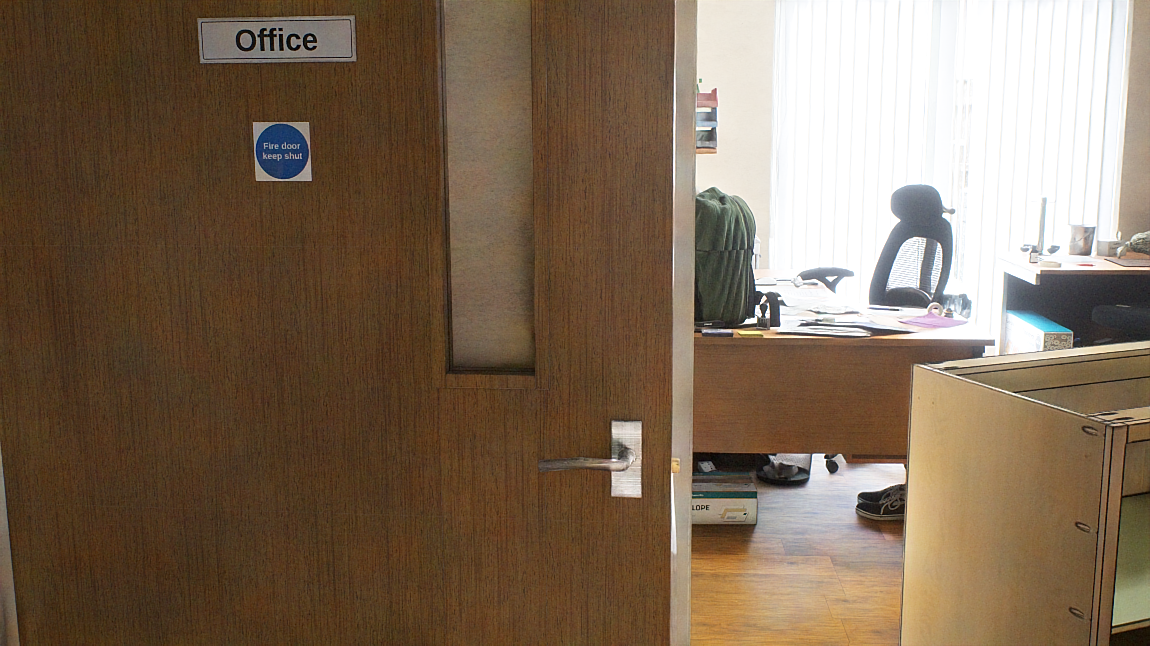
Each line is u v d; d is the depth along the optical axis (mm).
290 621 1694
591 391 1582
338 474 1645
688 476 2759
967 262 6505
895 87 6364
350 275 1593
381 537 1655
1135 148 6273
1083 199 6399
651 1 1484
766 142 6401
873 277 5264
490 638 1662
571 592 1636
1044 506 2371
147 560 1703
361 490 1646
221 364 1637
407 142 1552
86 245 1629
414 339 1598
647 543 1610
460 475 1625
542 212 1543
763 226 6482
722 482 4299
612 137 1519
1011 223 6451
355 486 1646
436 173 1550
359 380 1617
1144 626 2327
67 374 1667
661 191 1524
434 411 1613
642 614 1629
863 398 4025
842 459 5019
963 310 6172
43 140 1610
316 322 1610
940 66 6331
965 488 2596
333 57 1541
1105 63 6279
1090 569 2267
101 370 1660
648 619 1630
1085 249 6199
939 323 4185
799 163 6476
